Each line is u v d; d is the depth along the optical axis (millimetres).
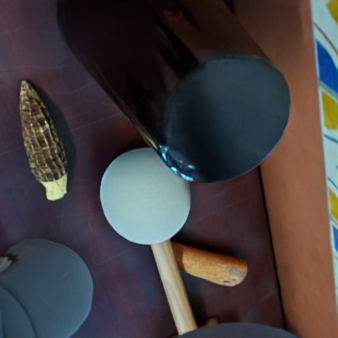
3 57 389
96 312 534
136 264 520
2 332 99
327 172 389
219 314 591
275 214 537
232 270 533
